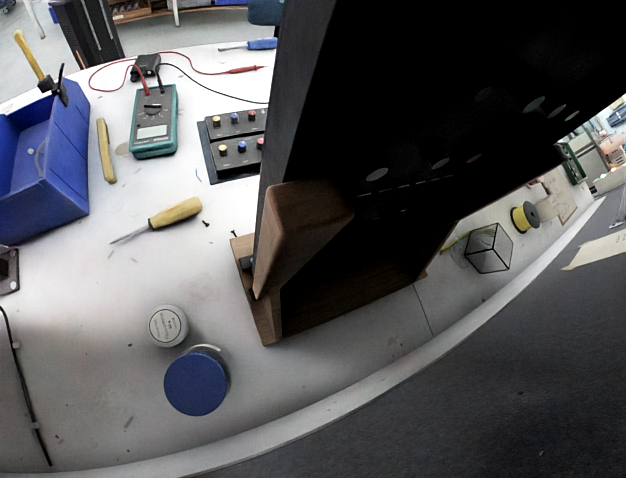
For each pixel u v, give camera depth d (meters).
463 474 0.123
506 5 0.055
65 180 0.291
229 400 0.328
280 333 0.348
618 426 0.069
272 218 0.088
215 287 0.377
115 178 0.380
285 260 0.124
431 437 0.182
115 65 0.467
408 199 0.291
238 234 0.413
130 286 0.343
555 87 0.118
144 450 0.269
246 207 0.432
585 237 0.507
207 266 0.384
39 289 0.295
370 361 0.396
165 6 1.582
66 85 0.306
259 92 0.529
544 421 0.124
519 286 0.463
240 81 0.528
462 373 0.269
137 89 0.415
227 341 0.356
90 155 0.387
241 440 0.290
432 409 0.226
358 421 0.264
